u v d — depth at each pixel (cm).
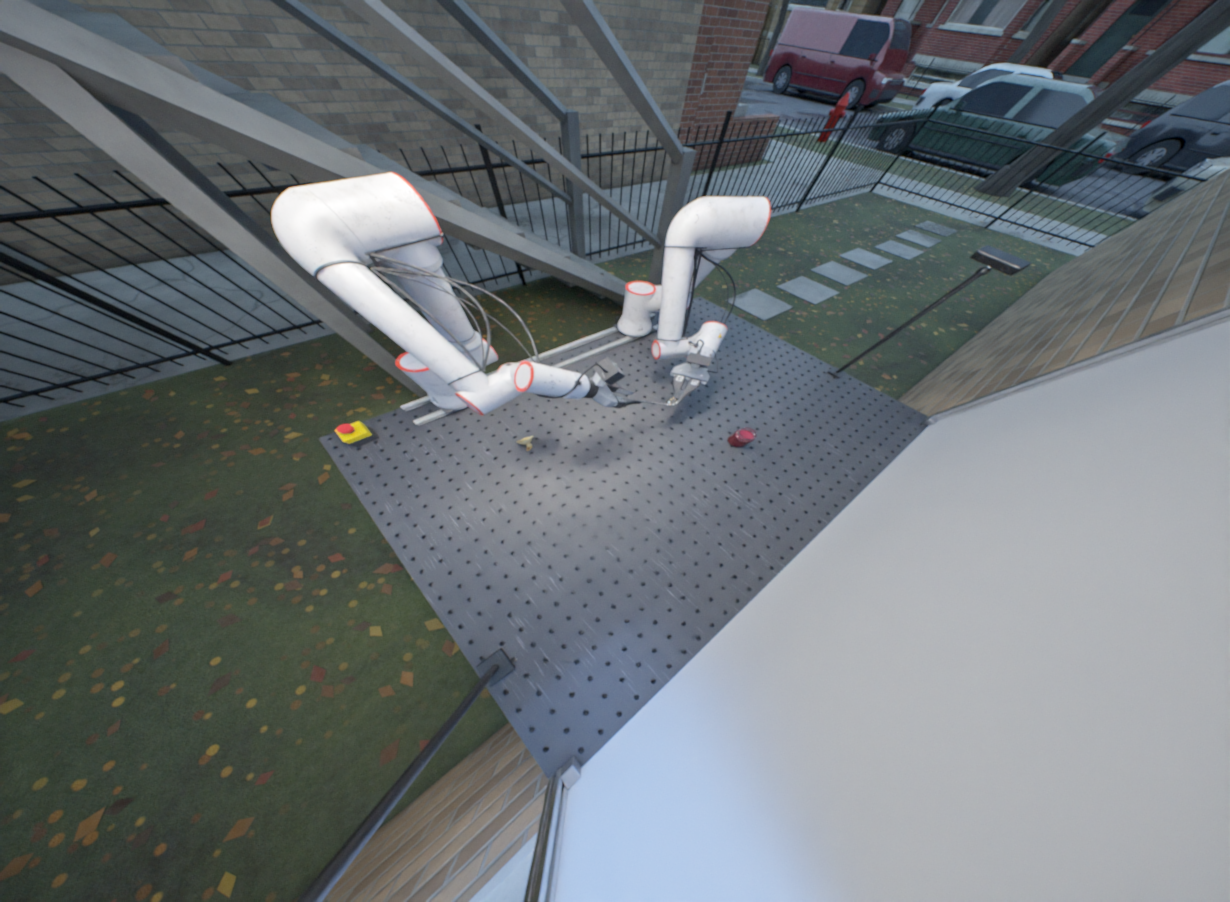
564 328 234.7
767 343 127.1
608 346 115.7
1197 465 35.7
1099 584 30.8
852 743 31.3
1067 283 227.0
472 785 81.9
